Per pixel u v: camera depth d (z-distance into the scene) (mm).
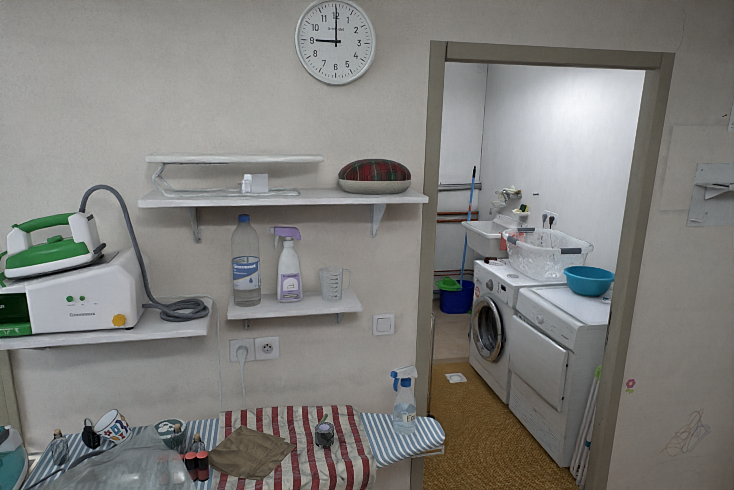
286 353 1807
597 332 2604
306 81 1594
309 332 1806
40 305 1345
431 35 1642
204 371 1757
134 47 1469
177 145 1558
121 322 1384
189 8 1475
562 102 3757
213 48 1514
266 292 1735
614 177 3241
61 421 1692
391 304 1849
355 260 1776
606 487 2294
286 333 1788
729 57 1899
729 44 1885
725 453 2417
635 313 2100
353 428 1636
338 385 1884
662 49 1832
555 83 3836
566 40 1745
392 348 1894
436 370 3860
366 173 1526
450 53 1660
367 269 1795
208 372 1761
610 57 1785
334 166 1679
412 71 1658
